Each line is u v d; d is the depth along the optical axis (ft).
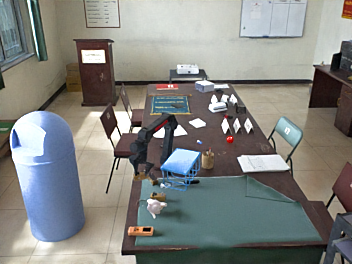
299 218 6.035
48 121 7.922
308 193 11.010
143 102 19.455
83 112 17.913
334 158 13.234
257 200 6.535
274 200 6.527
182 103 11.853
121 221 9.686
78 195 9.021
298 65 22.657
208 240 5.486
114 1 20.383
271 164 7.738
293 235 5.620
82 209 9.375
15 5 15.799
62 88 21.501
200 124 9.983
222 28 21.384
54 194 8.324
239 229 5.760
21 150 7.992
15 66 14.874
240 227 5.807
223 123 9.873
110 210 10.156
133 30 21.194
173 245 5.406
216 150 8.507
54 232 8.772
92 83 18.274
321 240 5.517
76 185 8.853
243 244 5.431
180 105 11.545
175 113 10.932
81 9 20.522
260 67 22.600
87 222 9.642
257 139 9.118
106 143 14.431
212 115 10.782
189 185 7.017
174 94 12.830
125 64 22.106
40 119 7.874
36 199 8.296
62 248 8.691
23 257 8.401
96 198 10.723
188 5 20.696
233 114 10.869
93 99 18.672
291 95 20.756
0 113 13.461
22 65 15.603
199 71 15.516
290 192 6.795
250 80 22.941
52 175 8.104
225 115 10.569
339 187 7.458
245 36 21.599
